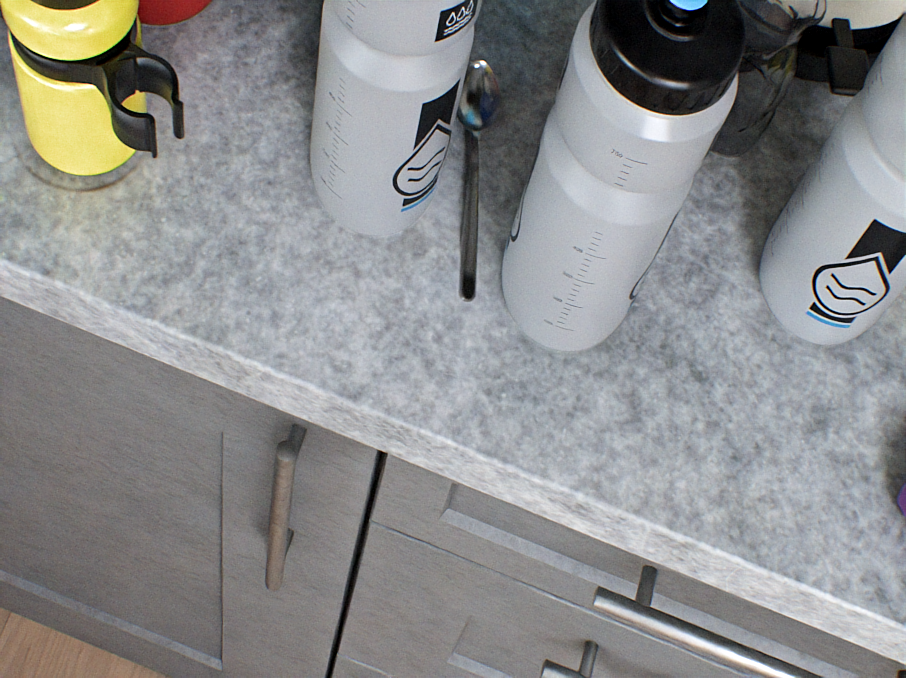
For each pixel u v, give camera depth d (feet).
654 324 2.505
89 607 4.302
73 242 2.400
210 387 2.639
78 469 3.329
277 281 2.428
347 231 2.490
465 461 2.380
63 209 2.424
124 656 4.562
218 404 2.690
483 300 2.473
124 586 3.996
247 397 2.619
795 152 2.711
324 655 3.796
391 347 2.408
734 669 2.904
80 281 2.372
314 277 2.442
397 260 2.480
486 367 2.419
